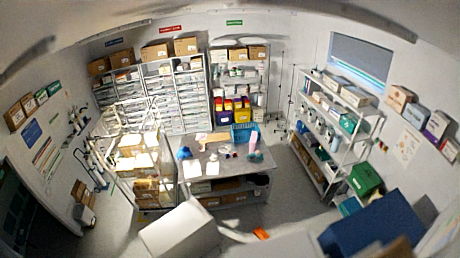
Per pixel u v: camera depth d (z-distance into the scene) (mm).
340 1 607
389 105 1430
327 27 2446
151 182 2411
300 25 3236
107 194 2813
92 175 2865
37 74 1430
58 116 2020
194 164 2294
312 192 2884
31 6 100
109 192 2859
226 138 2721
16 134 1018
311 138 3135
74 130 2457
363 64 1968
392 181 1594
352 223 997
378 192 1624
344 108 2500
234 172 2175
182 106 3853
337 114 2277
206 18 3272
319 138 2693
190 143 2648
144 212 2492
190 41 3119
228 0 1122
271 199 2844
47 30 324
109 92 3446
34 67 1334
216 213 2660
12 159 885
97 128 3344
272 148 3898
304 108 3207
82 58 2706
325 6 623
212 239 2013
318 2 610
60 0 171
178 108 3876
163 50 3098
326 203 2659
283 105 4925
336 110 2287
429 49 862
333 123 2265
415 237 703
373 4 443
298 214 2560
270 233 2337
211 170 2207
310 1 606
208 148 2542
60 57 1971
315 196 2807
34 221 1726
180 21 3195
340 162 2235
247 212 2664
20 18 99
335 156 2339
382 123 1759
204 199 2463
